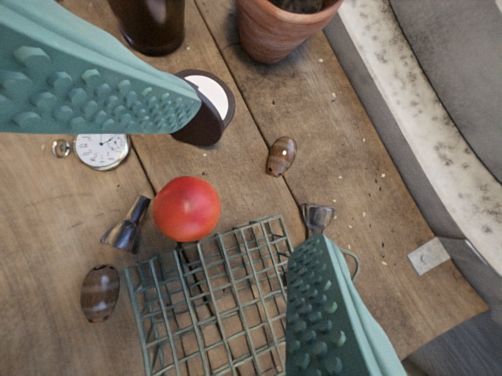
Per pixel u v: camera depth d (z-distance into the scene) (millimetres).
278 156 255
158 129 82
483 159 285
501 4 245
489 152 279
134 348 224
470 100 272
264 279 252
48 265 223
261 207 266
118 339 223
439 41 274
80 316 221
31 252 222
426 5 275
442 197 275
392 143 299
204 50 283
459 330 394
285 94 293
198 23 286
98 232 233
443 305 286
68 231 229
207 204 206
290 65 300
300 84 298
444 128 288
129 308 228
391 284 279
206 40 285
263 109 284
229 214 258
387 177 300
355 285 271
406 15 290
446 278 292
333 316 53
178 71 273
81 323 221
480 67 259
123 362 222
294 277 78
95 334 221
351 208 285
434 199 283
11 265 220
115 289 214
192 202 199
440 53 277
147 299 229
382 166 301
